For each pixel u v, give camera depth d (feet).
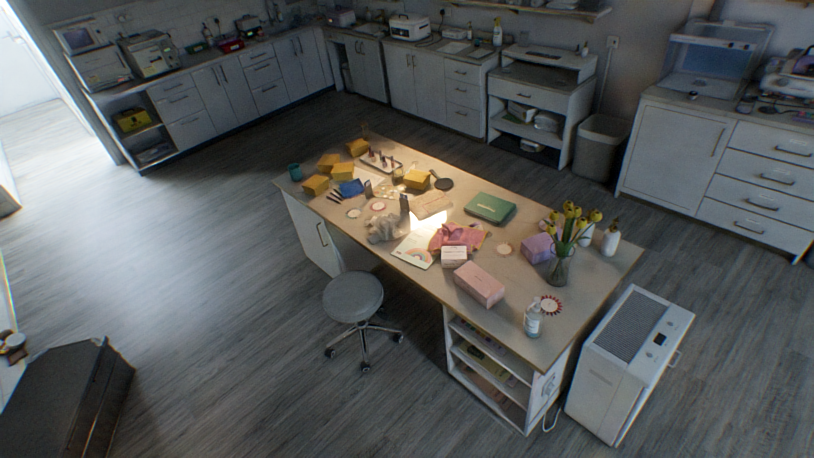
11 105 21.503
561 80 10.818
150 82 13.549
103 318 9.828
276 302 9.555
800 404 6.595
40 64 21.366
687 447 6.330
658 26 9.588
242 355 8.567
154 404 7.961
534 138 12.146
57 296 10.602
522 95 11.477
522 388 6.234
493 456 6.560
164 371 8.500
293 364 8.260
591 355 5.602
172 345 8.979
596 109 11.733
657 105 8.880
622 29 10.173
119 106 14.887
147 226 12.469
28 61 21.256
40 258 11.904
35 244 12.461
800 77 7.685
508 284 5.901
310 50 17.044
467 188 7.739
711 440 6.363
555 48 11.572
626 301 6.044
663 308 5.878
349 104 17.422
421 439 6.885
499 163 12.755
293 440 7.126
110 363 7.929
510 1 11.143
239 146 15.719
